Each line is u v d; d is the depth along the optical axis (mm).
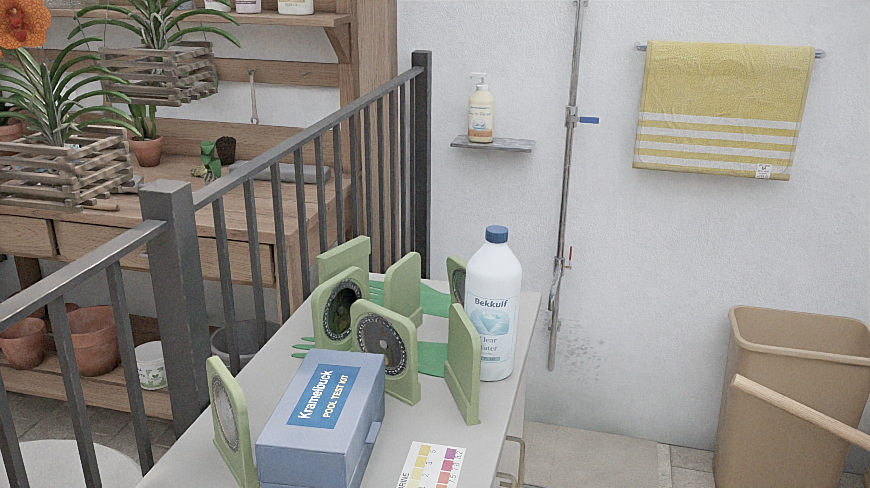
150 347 2363
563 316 2398
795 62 1864
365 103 1688
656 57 1940
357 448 906
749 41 1960
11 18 968
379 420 1037
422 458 990
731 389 2100
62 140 1140
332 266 1269
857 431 1849
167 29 1345
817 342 2168
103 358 2382
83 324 2467
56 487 1383
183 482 945
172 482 945
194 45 1406
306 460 857
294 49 2291
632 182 2179
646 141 2028
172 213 970
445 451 1004
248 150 2429
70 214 1991
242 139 2420
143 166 2363
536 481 2291
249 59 2319
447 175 2318
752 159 1978
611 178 2190
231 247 1908
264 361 1215
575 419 2531
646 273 2272
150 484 941
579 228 2273
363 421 931
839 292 2145
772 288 2190
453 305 1091
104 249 885
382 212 1941
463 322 1045
